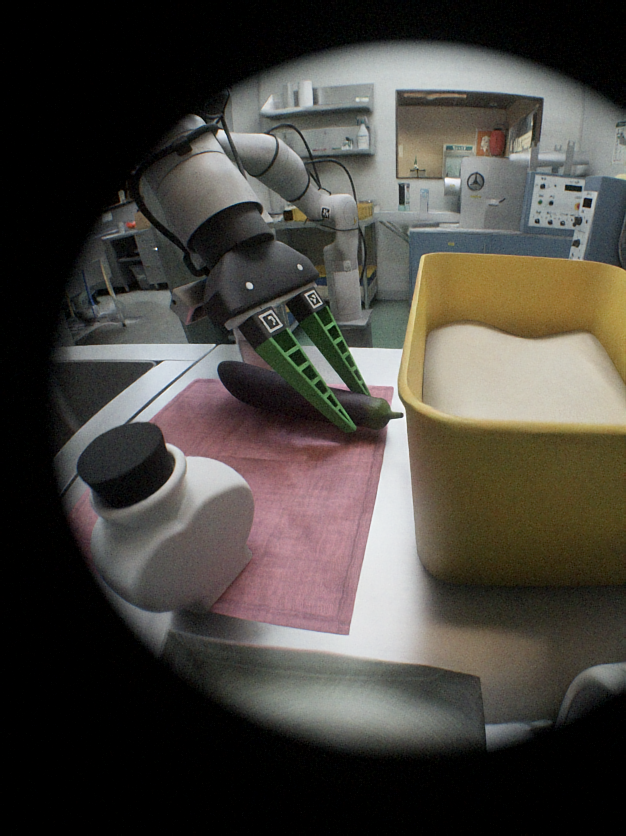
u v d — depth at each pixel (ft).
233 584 0.644
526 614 0.608
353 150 7.464
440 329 1.282
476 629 0.587
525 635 0.574
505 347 1.176
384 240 9.526
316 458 0.969
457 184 7.263
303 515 0.802
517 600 0.633
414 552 0.727
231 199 0.723
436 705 0.446
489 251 7.724
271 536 0.749
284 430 1.076
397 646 0.563
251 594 0.630
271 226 1.039
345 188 8.721
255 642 0.554
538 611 0.611
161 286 12.964
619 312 1.084
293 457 0.971
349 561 0.703
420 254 7.883
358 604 0.628
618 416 0.776
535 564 0.568
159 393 1.277
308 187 2.168
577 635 0.566
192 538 0.519
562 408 0.790
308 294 0.963
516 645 0.559
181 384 1.323
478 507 0.458
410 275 8.205
